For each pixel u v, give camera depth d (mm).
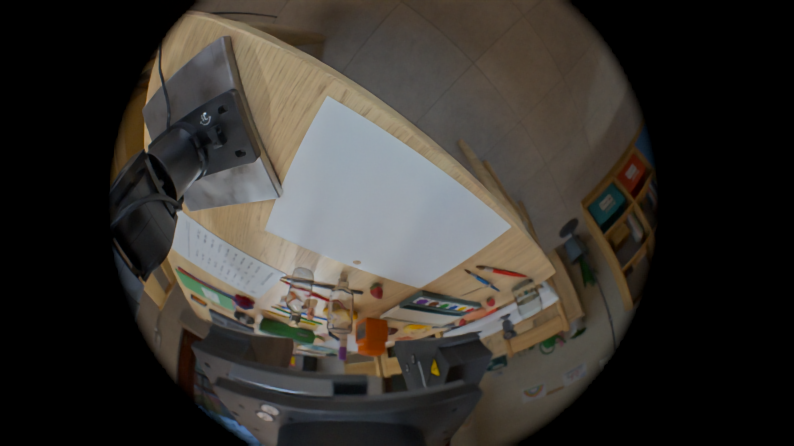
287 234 281
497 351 1645
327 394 50
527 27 564
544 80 730
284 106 168
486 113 885
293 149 198
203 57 108
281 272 352
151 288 439
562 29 501
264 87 153
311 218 261
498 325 674
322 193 235
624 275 722
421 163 212
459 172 221
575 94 736
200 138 152
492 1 514
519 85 772
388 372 910
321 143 195
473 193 240
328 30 639
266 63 138
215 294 452
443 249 310
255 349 73
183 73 110
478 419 1426
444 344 86
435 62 742
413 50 710
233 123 149
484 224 276
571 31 484
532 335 736
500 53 682
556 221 1426
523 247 324
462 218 267
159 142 111
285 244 297
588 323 1169
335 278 362
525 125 909
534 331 740
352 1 559
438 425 50
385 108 184
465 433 1229
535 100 810
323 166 212
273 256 320
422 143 198
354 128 186
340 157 206
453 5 560
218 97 130
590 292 1336
